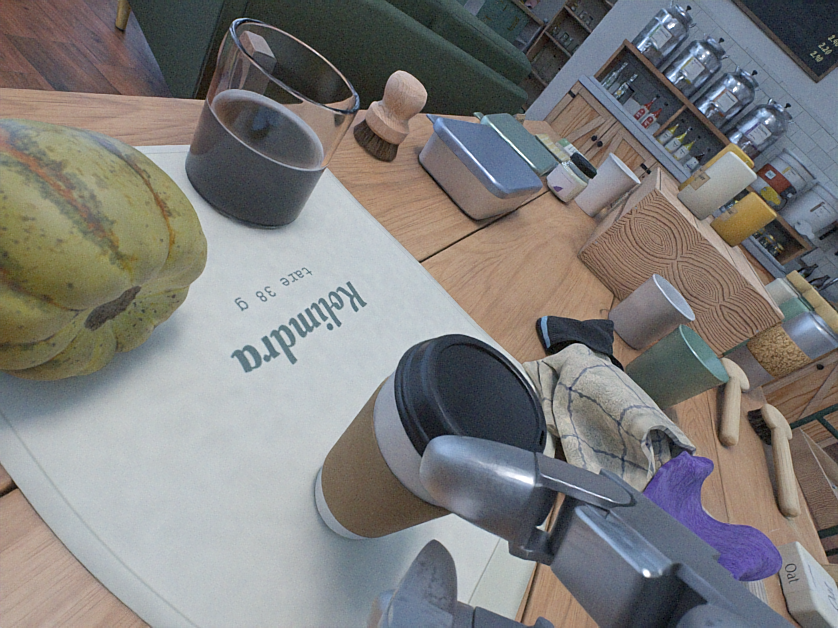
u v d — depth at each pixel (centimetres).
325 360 26.7
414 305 35.7
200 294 24.2
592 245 69.6
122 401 18.6
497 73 185.8
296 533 19.6
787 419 285.7
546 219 73.8
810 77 266.0
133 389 19.2
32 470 15.6
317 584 18.9
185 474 18.4
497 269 49.9
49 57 135.4
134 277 14.7
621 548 10.3
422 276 39.0
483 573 24.3
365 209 40.1
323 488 19.7
